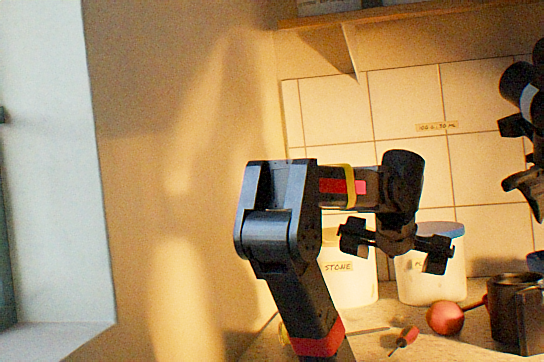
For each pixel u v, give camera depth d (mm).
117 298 1152
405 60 1941
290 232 1015
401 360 1413
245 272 1670
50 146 1174
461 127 1885
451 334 1512
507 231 1852
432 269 1338
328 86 1991
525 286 1407
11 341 1105
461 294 1703
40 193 1181
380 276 1956
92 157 1152
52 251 1176
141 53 1319
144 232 1255
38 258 1184
